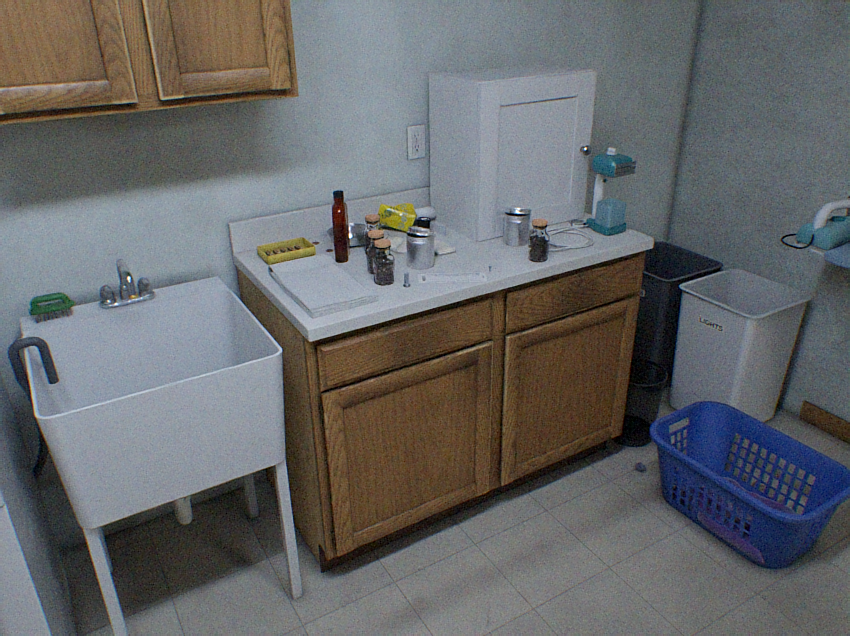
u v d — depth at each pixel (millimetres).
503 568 2217
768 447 2420
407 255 2081
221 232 2193
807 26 2535
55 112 1578
